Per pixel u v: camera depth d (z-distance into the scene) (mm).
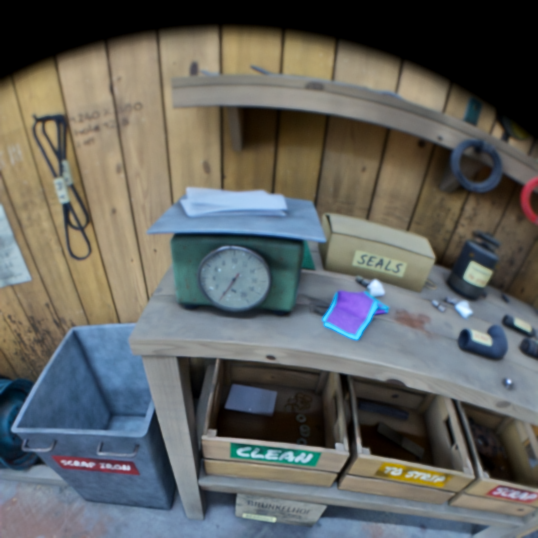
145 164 564
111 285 977
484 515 913
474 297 597
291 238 385
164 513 1297
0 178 521
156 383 601
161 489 1103
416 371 466
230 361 1009
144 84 332
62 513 1302
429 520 1271
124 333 1018
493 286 694
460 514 916
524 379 485
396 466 786
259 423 1042
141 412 1420
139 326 510
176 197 667
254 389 1078
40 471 1310
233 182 615
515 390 466
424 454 996
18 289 958
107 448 867
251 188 627
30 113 346
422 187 502
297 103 296
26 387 1219
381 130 389
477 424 1059
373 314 534
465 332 490
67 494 1339
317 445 1006
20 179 545
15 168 504
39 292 984
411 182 500
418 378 477
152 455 901
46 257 842
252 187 624
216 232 358
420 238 514
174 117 431
